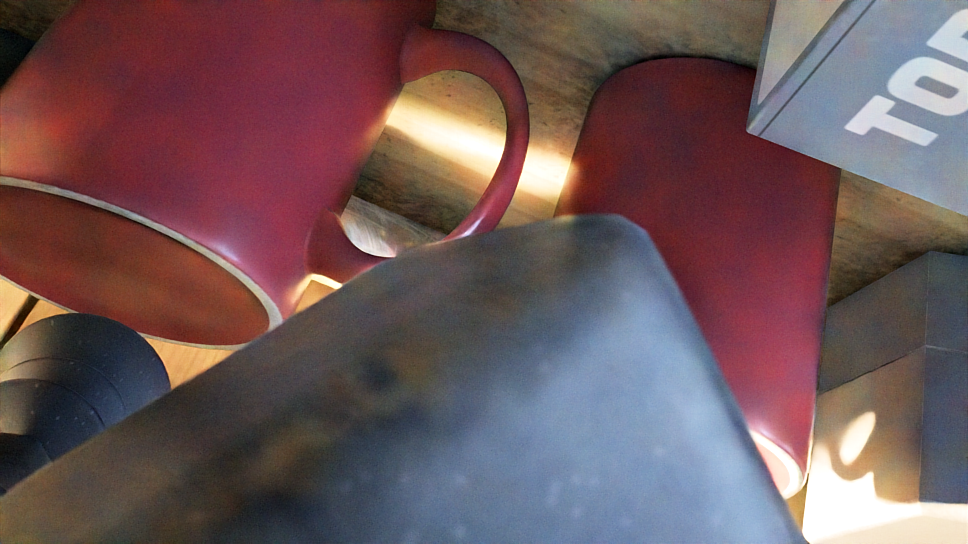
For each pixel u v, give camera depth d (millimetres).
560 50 299
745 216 257
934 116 207
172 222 202
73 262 230
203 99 217
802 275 261
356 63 249
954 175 221
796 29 215
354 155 250
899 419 317
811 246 269
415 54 270
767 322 245
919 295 338
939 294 334
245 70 225
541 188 363
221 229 209
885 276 362
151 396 147
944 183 225
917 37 190
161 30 222
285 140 226
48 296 247
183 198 205
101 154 202
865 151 221
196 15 226
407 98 334
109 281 235
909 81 200
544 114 326
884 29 190
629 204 258
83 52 217
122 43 219
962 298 333
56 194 199
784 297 252
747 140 271
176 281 228
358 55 250
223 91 220
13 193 206
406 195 386
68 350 143
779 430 234
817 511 335
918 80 199
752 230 256
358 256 231
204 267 218
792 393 243
